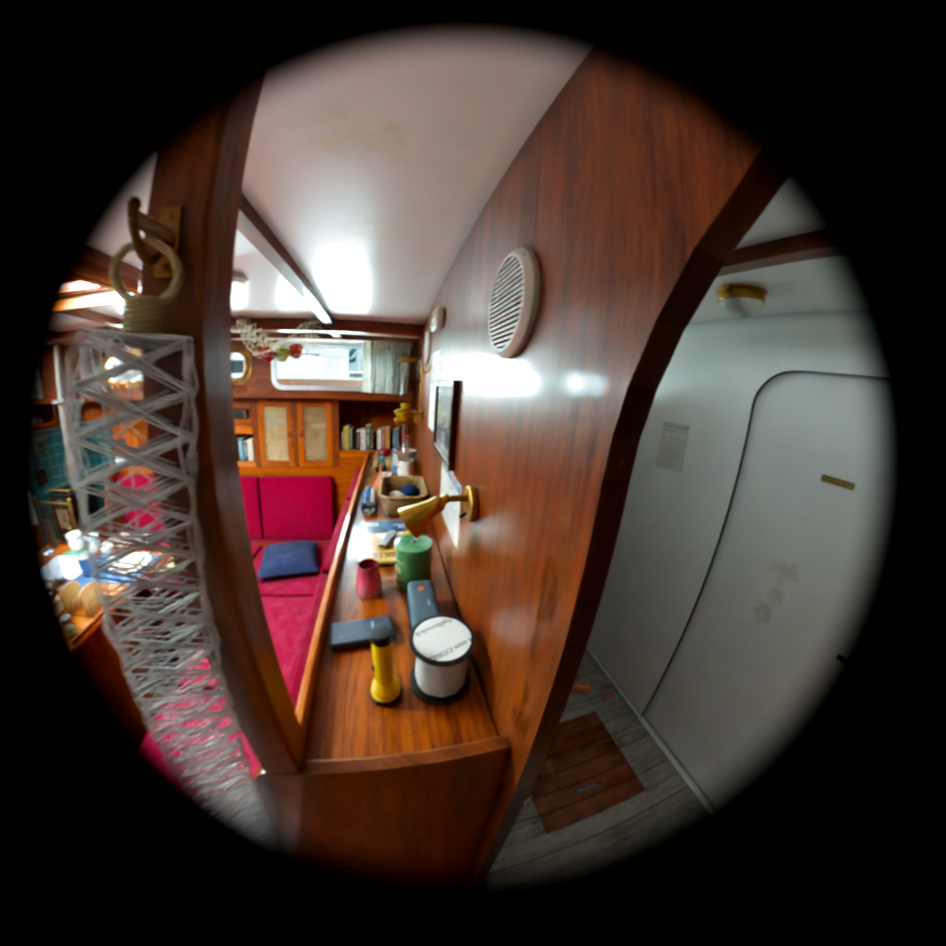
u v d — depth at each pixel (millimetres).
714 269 148
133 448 164
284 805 311
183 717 194
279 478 1945
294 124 288
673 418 1253
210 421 197
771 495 841
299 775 297
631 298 192
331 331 1486
